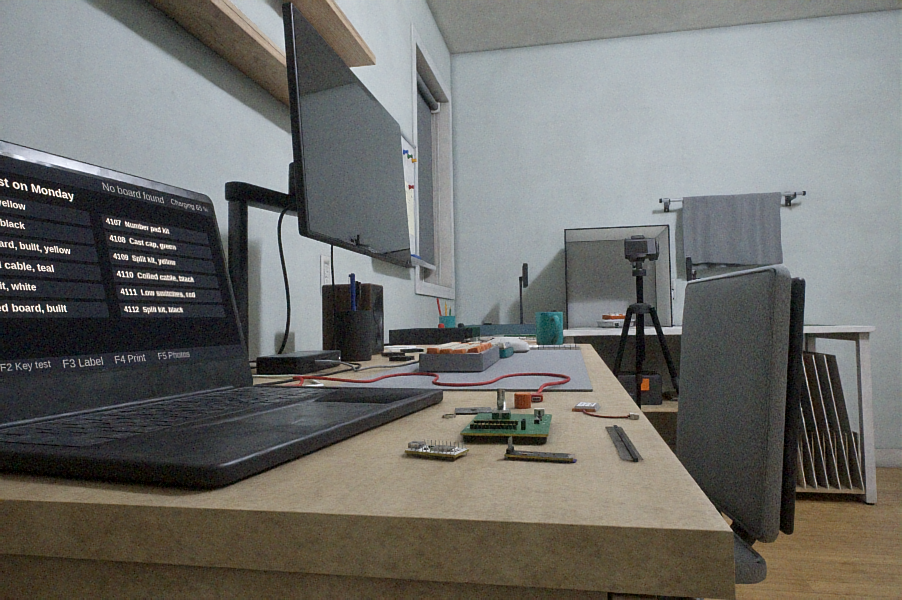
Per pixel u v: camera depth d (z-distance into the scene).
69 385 0.457
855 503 2.591
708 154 3.415
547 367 0.929
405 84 2.644
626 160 3.497
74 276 0.488
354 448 0.376
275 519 0.254
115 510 0.268
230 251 1.079
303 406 0.480
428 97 3.385
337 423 0.395
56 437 0.365
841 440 2.573
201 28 1.105
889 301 3.217
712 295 1.158
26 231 0.461
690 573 0.223
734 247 3.251
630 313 2.298
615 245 3.428
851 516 2.426
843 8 3.239
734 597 0.220
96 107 0.896
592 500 0.260
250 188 1.096
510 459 0.339
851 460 2.616
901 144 3.234
